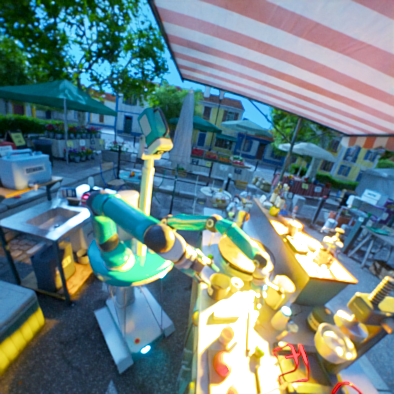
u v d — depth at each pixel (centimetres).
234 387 47.2
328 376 54.6
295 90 100.1
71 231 140.5
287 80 90.7
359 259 320.5
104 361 111.0
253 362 58.1
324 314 71.2
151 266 91.9
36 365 99.3
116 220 42.7
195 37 77.0
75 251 188.8
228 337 62.9
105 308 134.5
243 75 104.5
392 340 161.0
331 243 79.7
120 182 351.1
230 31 64.6
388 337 163.9
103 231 63.3
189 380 67.0
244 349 62.1
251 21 55.3
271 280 102.5
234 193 554.5
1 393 83.7
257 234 156.6
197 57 98.8
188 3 55.8
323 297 83.8
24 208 207.7
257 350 59.3
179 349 129.2
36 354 104.6
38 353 105.4
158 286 185.6
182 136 274.9
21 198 204.4
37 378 93.7
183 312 161.7
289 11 46.0
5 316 90.3
